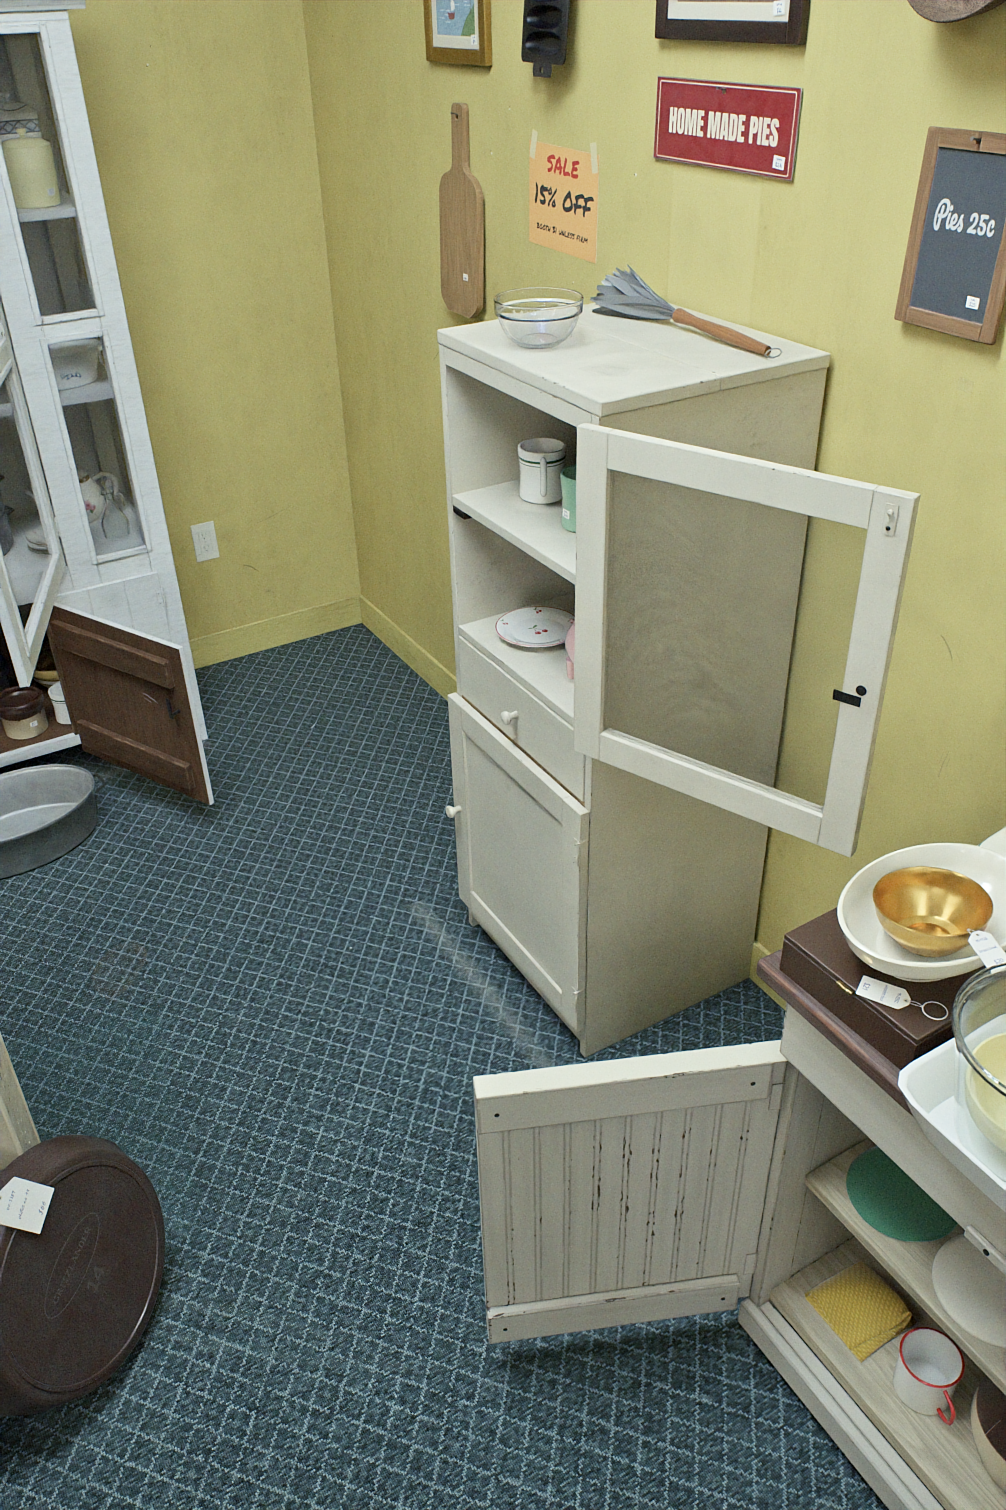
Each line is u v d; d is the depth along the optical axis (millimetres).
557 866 2133
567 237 2279
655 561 1625
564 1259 1698
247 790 3115
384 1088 2271
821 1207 1761
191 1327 1878
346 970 2543
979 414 1590
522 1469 1688
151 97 2882
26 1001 2489
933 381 1639
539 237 2361
